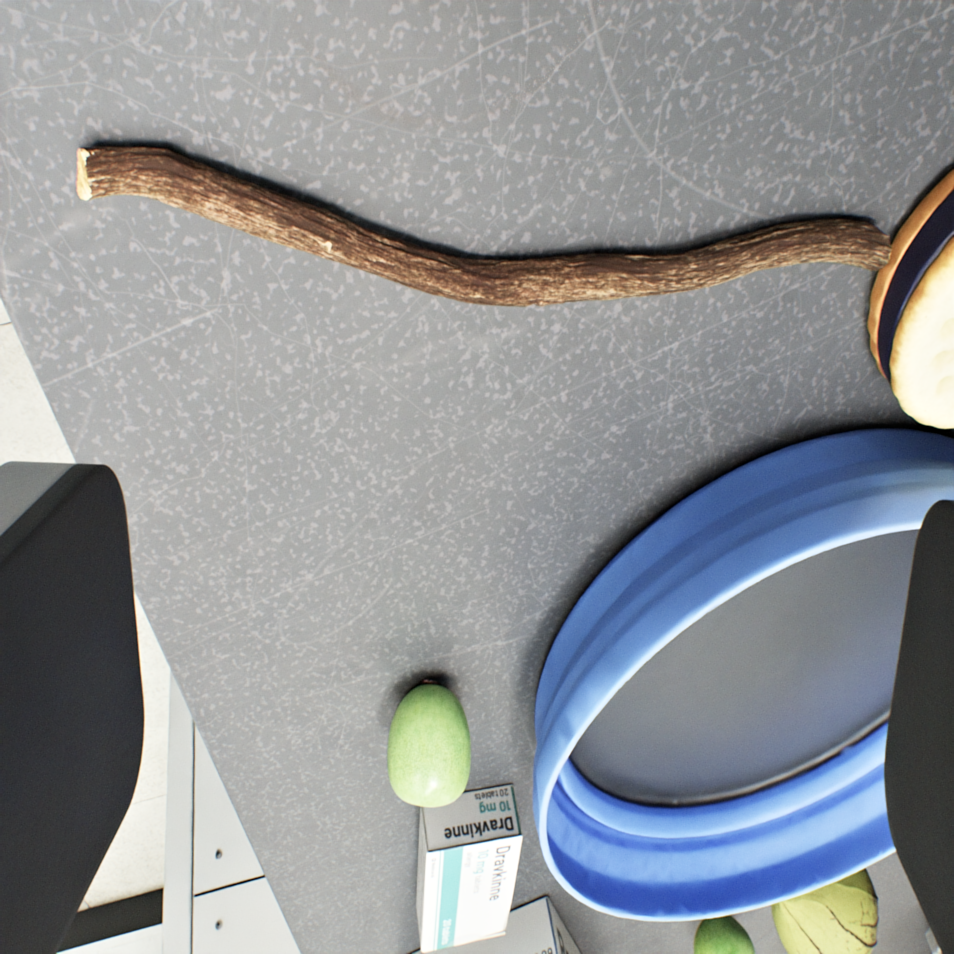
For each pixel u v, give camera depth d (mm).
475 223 203
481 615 284
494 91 186
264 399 220
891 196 220
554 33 181
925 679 67
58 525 61
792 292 232
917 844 68
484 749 329
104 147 174
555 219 206
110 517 69
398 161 191
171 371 210
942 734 64
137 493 229
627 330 229
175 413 217
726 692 326
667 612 248
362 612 272
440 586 272
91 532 66
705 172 206
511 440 243
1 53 164
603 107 192
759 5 186
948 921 63
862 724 366
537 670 307
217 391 216
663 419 249
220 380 214
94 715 67
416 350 220
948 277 214
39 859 60
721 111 198
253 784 314
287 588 260
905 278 222
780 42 191
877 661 336
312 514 245
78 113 173
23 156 175
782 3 186
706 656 311
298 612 267
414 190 195
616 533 273
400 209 197
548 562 275
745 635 308
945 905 63
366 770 323
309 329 211
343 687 292
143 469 225
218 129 179
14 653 56
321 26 172
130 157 174
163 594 252
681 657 309
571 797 334
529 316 220
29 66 166
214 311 203
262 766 309
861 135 208
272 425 225
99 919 2221
